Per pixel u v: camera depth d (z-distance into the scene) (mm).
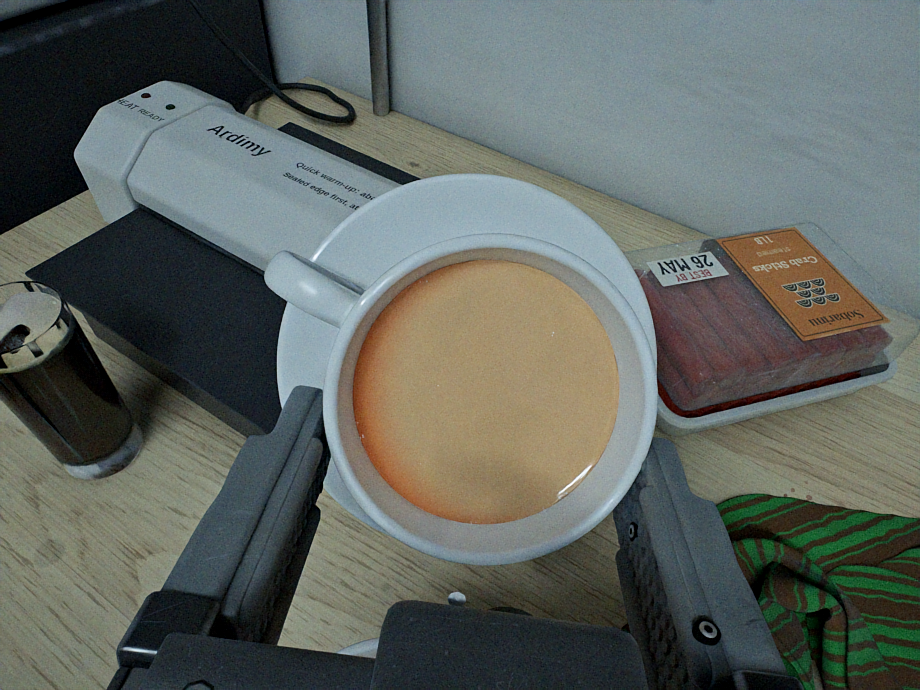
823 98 407
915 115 385
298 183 387
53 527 315
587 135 519
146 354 344
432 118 600
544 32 483
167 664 84
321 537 320
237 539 115
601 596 309
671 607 121
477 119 571
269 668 86
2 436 348
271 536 118
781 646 273
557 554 322
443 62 553
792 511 344
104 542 312
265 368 341
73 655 277
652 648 132
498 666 68
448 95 572
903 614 305
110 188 427
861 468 369
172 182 403
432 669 67
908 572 322
